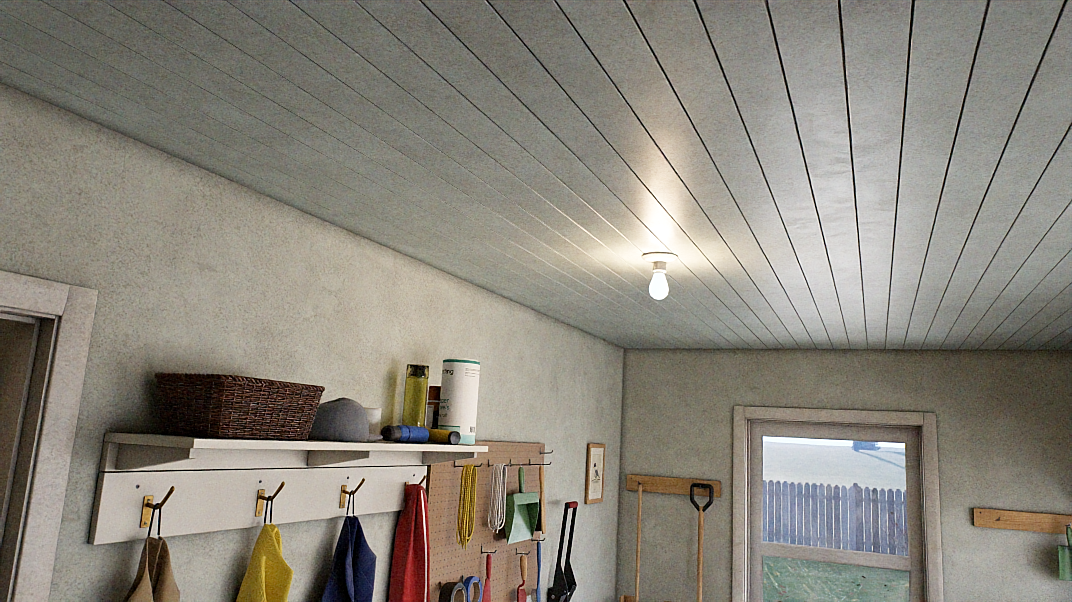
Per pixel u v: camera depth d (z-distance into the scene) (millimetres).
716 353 4538
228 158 1708
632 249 2315
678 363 4619
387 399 2446
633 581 4483
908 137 1395
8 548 1390
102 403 1543
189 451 1471
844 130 1381
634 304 3234
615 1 1016
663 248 2283
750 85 1230
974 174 1558
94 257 1535
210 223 1807
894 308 3008
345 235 2270
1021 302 2774
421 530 2425
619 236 2177
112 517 1536
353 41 1159
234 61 1245
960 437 3949
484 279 2893
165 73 1303
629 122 1397
